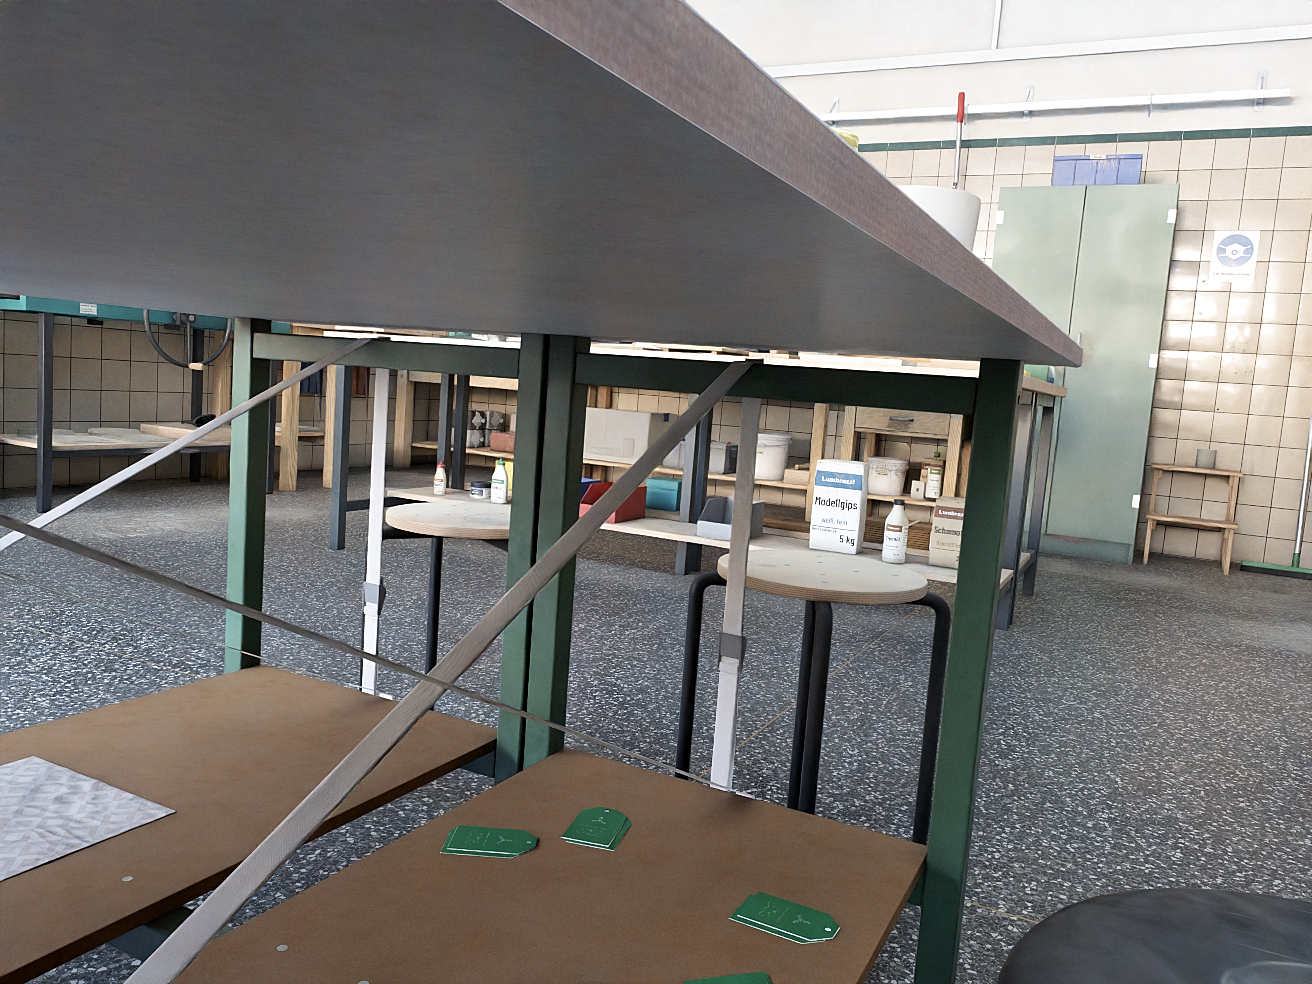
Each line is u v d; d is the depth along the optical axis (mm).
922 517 5768
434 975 808
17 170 298
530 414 1273
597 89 169
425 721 1379
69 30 158
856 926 931
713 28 189
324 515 4444
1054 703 2423
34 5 147
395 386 6681
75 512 4045
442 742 1307
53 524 3753
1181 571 4691
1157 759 2080
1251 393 4988
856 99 5796
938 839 1067
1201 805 1849
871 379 1073
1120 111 5177
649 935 889
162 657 2260
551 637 1279
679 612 3085
